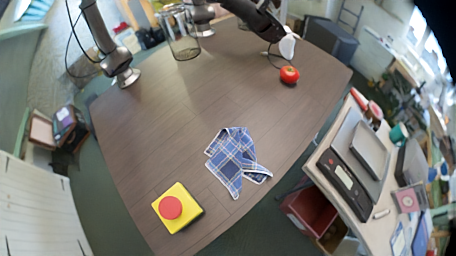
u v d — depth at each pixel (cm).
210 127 35.7
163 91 43.8
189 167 33.3
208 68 43.9
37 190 93.0
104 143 41.8
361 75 122.2
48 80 174.8
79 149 170.0
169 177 33.4
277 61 40.1
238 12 26.1
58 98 218.5
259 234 97.7
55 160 180.5
